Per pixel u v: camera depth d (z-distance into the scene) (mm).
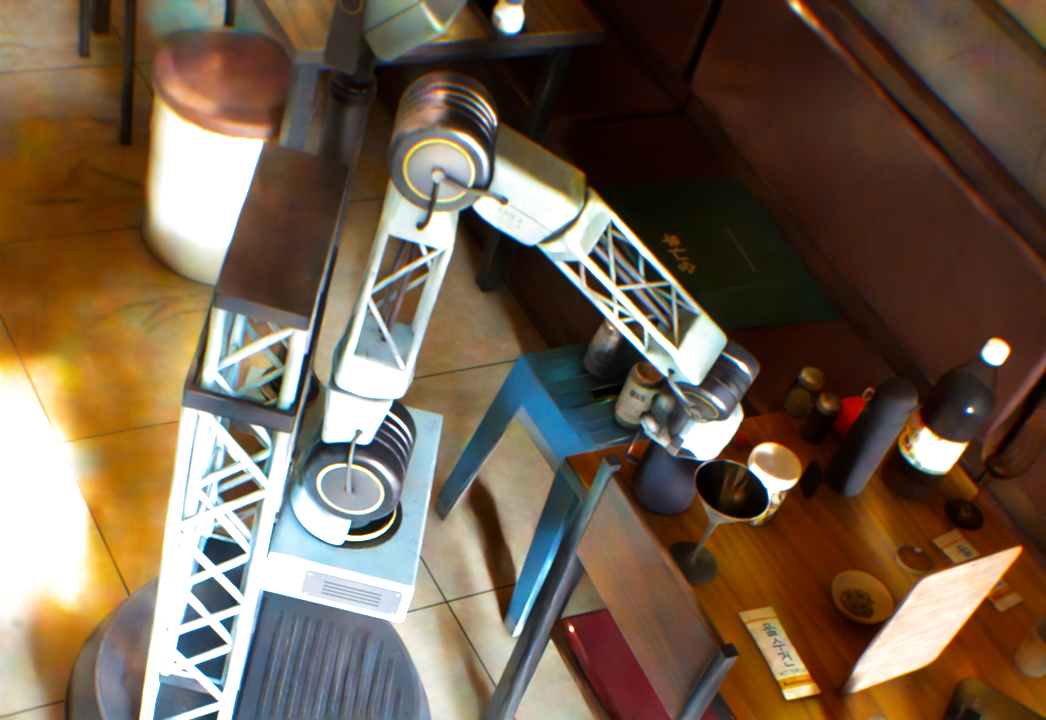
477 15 3067
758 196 3417
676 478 2304
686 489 2327
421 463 2255
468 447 3096
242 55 3266
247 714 2469
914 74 3010
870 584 2368
